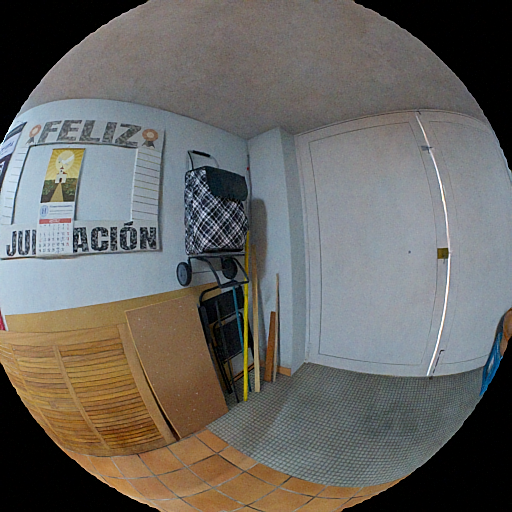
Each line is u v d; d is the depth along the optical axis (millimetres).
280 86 1111
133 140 1089
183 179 1436
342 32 438
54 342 646
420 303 1158
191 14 332
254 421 1183
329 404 1212
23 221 550
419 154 1064
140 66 682
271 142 1756
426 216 1111
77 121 726
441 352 935
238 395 1522
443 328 966
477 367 491
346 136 1499
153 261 1266
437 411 526
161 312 1144
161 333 1113
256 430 1082
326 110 1371
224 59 808
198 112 1393
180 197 1422
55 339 660
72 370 669
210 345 1541
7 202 379
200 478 558
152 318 1093
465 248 857
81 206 890
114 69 594
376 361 1385
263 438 992
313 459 702
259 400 1430
